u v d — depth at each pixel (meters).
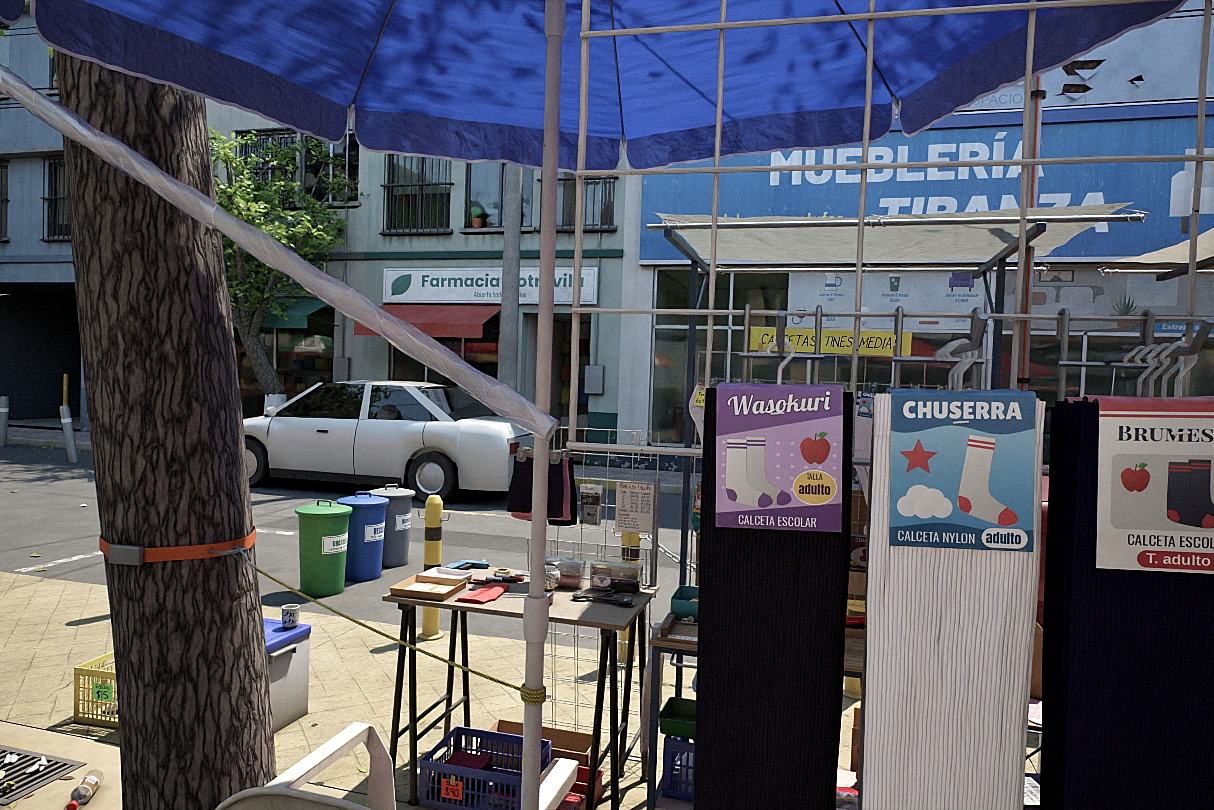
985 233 2.528
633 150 2.298
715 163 0.559
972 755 0.445
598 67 2.107
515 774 3.072
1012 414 0.435
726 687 0.492
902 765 0.453
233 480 1.850
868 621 0.457
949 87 1.723
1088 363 0.496
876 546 0.454
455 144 2.175
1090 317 0.504
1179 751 0.406
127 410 1.717
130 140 1.713
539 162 2.244
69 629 4.592
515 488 3.105
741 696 0.492
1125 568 0.408
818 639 0.480
